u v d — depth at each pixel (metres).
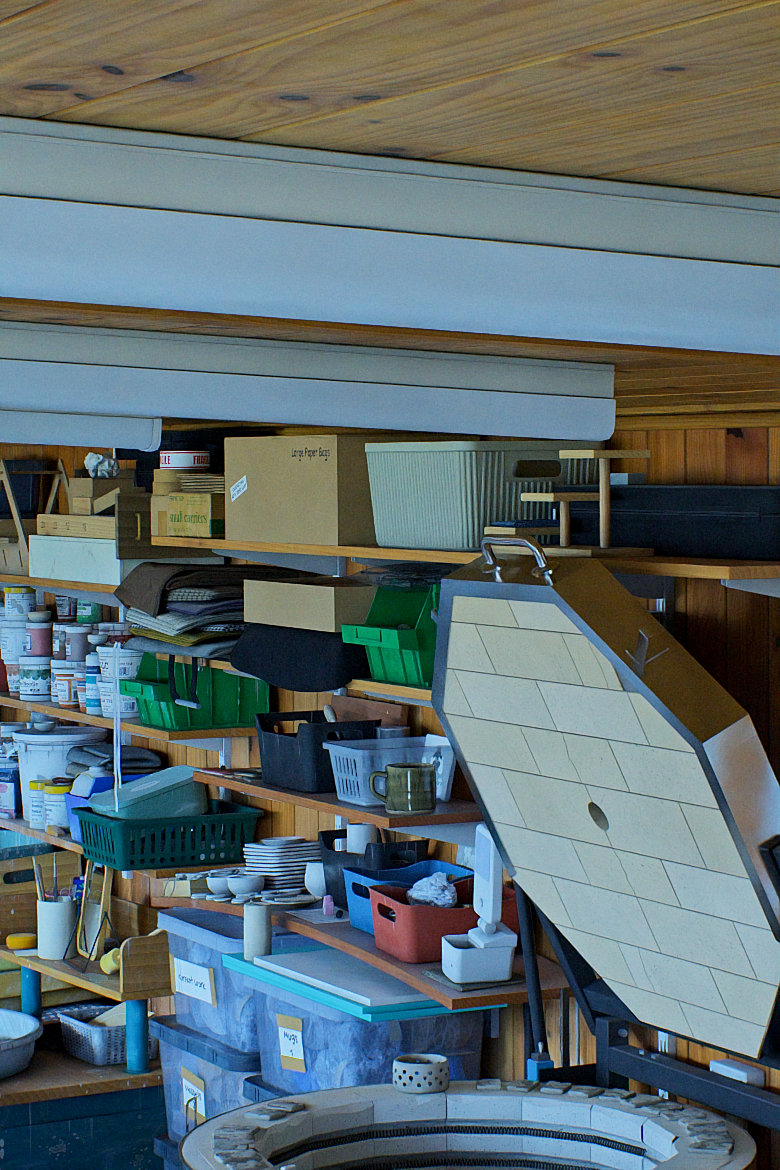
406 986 4.819
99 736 6.573
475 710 4.320
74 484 6.364
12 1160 5.719
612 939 4.311
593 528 4.435
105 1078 5.813
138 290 1.532
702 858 3.924
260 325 2.858
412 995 4.748
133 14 1.182
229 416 3.196
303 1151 4.241
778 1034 4.060
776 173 1.608
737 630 4.353
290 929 5.160
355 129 1.496
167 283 1.534
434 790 4.937
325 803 5.096
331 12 1.159
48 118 1.503
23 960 6.200
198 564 5.707
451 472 4.551
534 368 3.365
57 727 6.725
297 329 2.879
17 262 1.494
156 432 4.695
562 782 4.184
